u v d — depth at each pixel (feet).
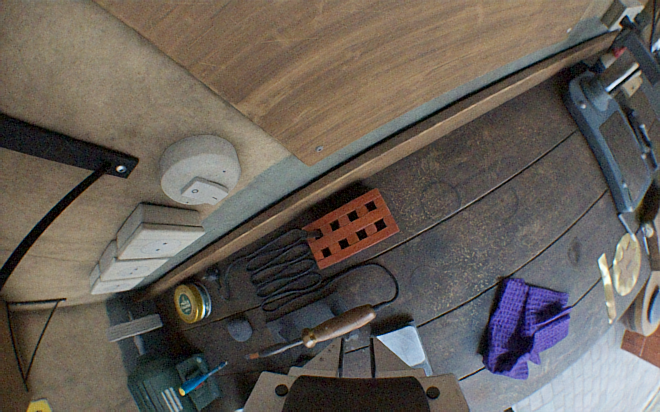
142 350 1.058
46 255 0.371
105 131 0.272
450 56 0.458
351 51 0.354
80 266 0.580
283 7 0.223
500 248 0.894
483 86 0.826
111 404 0.713
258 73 0.319
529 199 0.864
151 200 0.549
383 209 0.982
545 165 0.841
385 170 1.149
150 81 0.259
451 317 0.928
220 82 0.297
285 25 0.253
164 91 0.294
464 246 0.963
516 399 0.670
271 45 0.278
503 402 0.699
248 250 1.353
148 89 0.269
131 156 0.368
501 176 0.936
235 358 1.285
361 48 0.354
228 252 1.304
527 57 0.657
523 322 0.744
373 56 0.386
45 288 0.492
